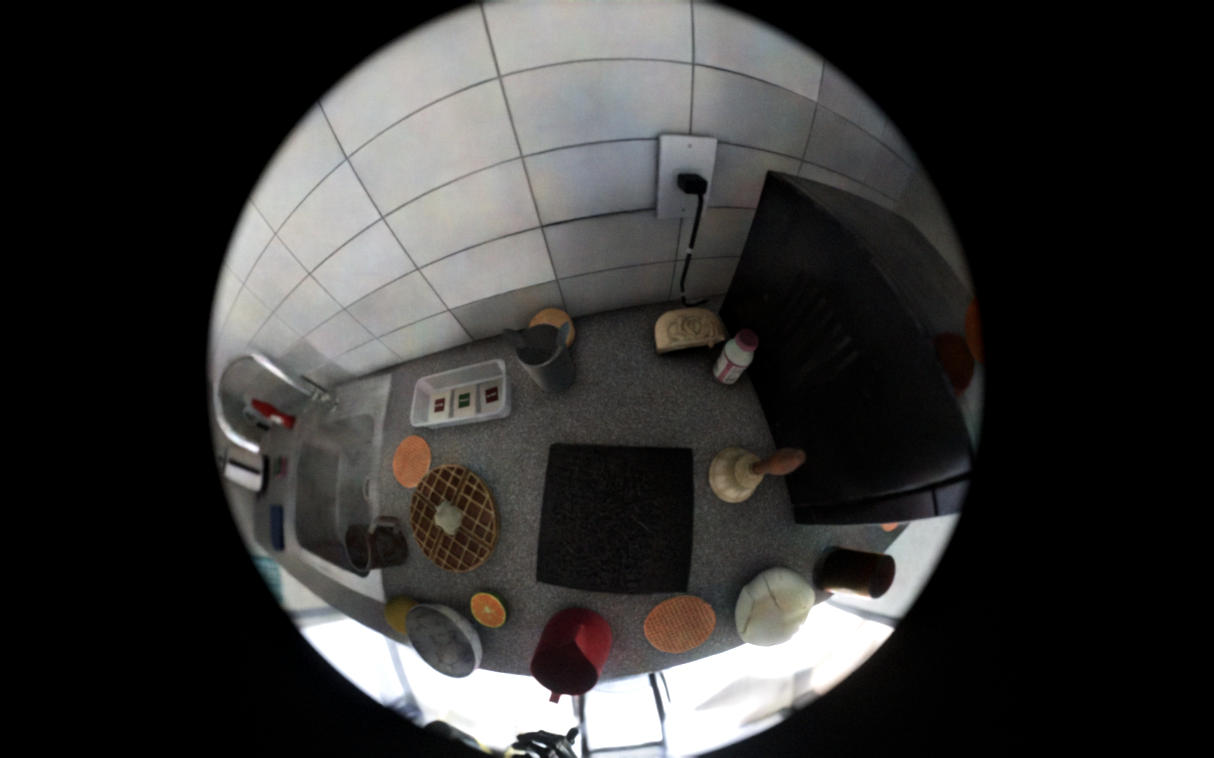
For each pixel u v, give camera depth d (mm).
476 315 413
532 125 175
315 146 80
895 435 108
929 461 68
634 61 118
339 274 243
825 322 186
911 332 87
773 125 165
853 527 227
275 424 462
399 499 336
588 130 190
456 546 289
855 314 144
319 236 177
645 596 251
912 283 94
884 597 215
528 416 391
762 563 245
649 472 307
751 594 192
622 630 228
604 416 378
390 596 244
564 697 585
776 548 250
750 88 127
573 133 191
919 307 83
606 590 240
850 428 165
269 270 155
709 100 153
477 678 624
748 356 307
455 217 250
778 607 152
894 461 106
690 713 444
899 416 105
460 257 304
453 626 227
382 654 560
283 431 440
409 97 101
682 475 300
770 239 234
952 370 55
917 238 140
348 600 219
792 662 480
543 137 190
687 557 249
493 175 217
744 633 161
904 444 97
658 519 277
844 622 496
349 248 219
